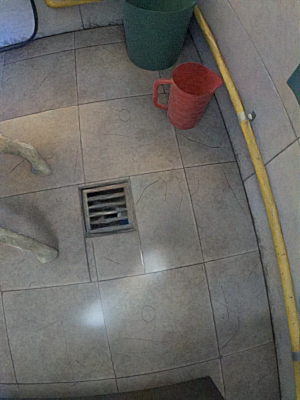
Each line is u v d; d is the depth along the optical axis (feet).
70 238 2.188
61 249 2.161
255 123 1.902
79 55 2.714
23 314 2.006
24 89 2.583
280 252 1.634
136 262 2.148
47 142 2.415
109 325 2.008
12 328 1.968
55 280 2.092
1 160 2.362
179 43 2.312
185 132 2.465
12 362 1.890
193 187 2.324
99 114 2.501
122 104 2.535
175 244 2.193
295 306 1.532
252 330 2.003
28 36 2.722
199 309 2.053
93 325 2.005
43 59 2.700
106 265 2.137
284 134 1.550
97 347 1.956
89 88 2.585
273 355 1.938
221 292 2.091
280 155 1.648
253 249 2.189
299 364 1.422
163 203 2.282
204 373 1.906
